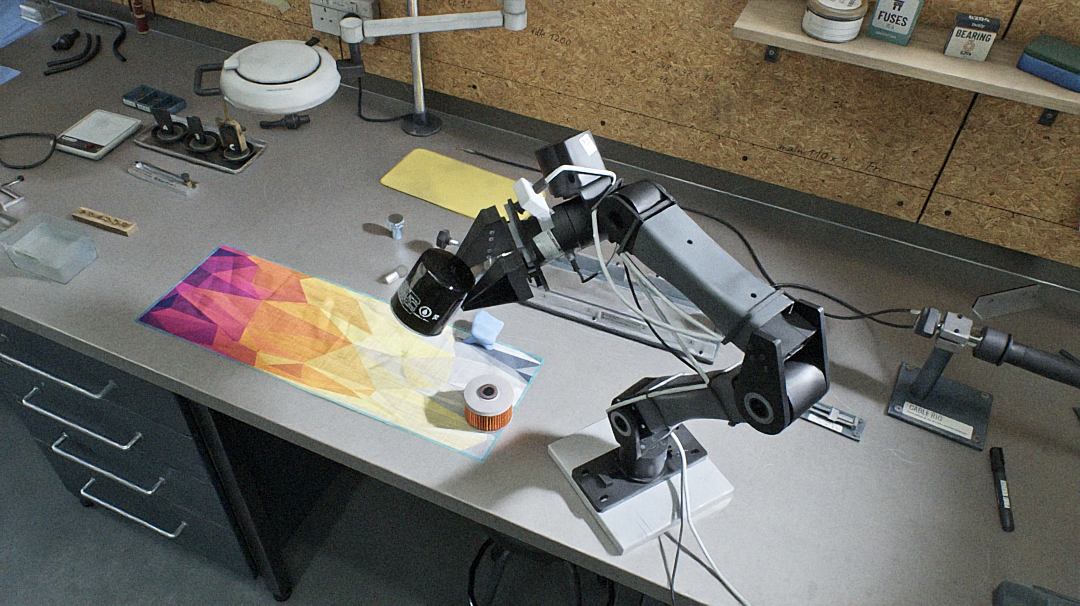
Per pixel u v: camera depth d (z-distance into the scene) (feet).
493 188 5.413
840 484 3.897
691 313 4.572
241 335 4.434
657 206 2.944
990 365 4.464
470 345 4.436
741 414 2.889
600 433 3.987
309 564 6.689
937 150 4.654
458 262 3.318
